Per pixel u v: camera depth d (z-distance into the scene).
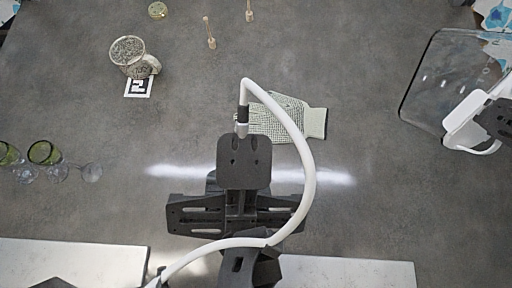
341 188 0.641
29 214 0.645
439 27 0.790
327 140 0.683
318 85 0.738
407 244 0.594
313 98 0.725
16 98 0.756
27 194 0.662
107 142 0.701
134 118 0.722
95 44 0.811
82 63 0.789
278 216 0.299
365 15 0.814
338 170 0.656
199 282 0.583
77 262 0.593
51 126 0.723
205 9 0.843
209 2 0.852
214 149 0.685
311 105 0.718
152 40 0.809
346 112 0.707
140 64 0.705
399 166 0.654
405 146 0.671
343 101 0.719
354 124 0.695
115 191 0.657
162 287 0.202
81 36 0.824
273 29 0.808
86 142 0.704
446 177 0.641
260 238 0.235
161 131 0.707
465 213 0.612
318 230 0.611
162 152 0.687
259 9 0.836
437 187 0.634
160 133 0.705
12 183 0.673
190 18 0.833
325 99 0.722
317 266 0.574
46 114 0.736
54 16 0.855
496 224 0.602
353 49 0.774
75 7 0.865
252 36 0.802
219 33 0.810
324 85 0.737
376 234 0.604
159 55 0.790
